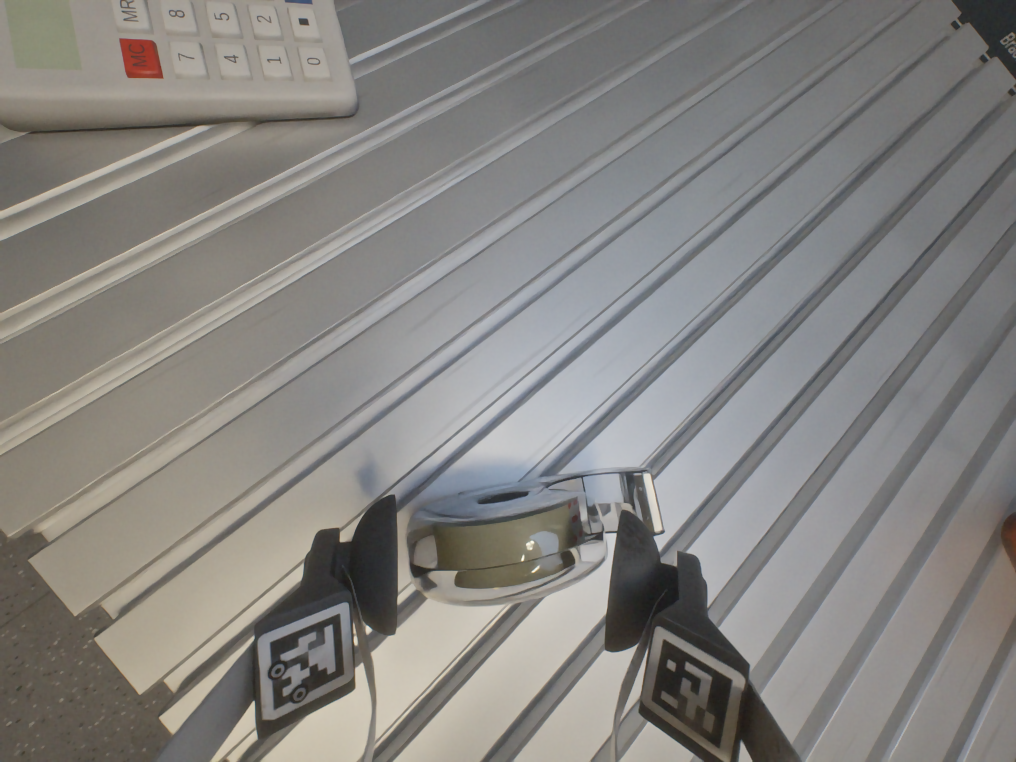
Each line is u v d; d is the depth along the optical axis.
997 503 0.258
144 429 0.162
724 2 0.284
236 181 0.188
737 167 0.260
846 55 0.322
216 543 0.162
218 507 0.163
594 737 0.180
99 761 0.680
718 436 0.221
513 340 0.204
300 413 0.176
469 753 0.168
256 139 0.193
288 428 0.174
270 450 0.171
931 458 0.252
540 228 0.220
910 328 0.268
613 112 0.245
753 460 0.229
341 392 0.182
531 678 0.178
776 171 0.283
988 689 0.234
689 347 0.228
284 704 0.084
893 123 0.302
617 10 0.270
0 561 0.697
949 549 0.243
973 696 0.228
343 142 0.203
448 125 0.218
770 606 0.210
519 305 0.222
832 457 0.245
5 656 0.678
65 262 0.167
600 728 0.181
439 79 0.222
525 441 0.197
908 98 0.311
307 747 0.156
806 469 0.230
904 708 0.220
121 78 0.168
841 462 0.238
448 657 0.172
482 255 0.209
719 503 0.217
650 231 0.236
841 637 0.216
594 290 0.220
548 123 0.247
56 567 0.149
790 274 0.254
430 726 0.166
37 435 0.155
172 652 0.152
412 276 0.200
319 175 0.209
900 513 0.240
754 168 0.263
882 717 0.213
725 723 0.081
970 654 0.233
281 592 0.173
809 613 0.216
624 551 0.110
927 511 0.244
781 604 0.212
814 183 0.273
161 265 0.174
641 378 0.231
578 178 0.245
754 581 0.211
